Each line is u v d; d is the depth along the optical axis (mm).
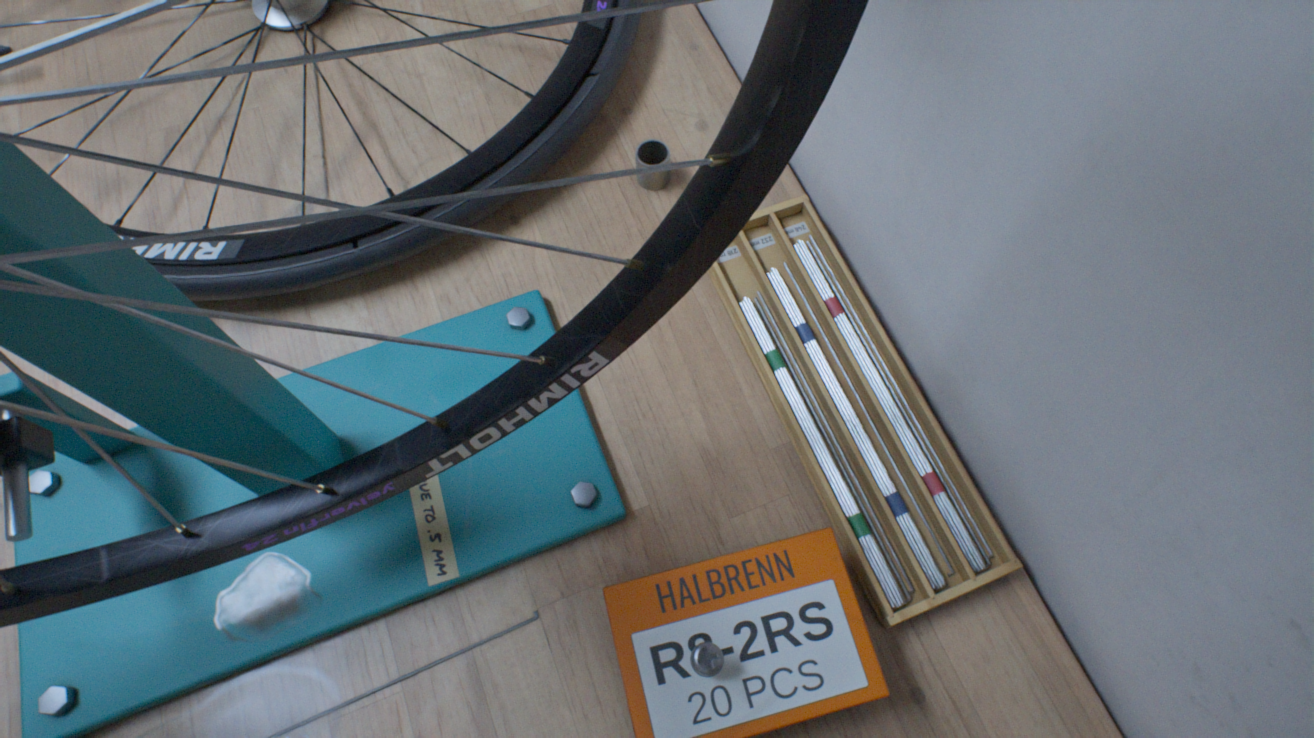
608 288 353
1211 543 345
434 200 236
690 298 565
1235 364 301
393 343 537
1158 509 369
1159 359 336
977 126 397
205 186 606
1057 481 438
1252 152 266
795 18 238
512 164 571
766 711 406
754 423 525
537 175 580
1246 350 294
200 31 674
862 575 477
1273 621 328
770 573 435
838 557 438
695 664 393
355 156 618
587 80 607
